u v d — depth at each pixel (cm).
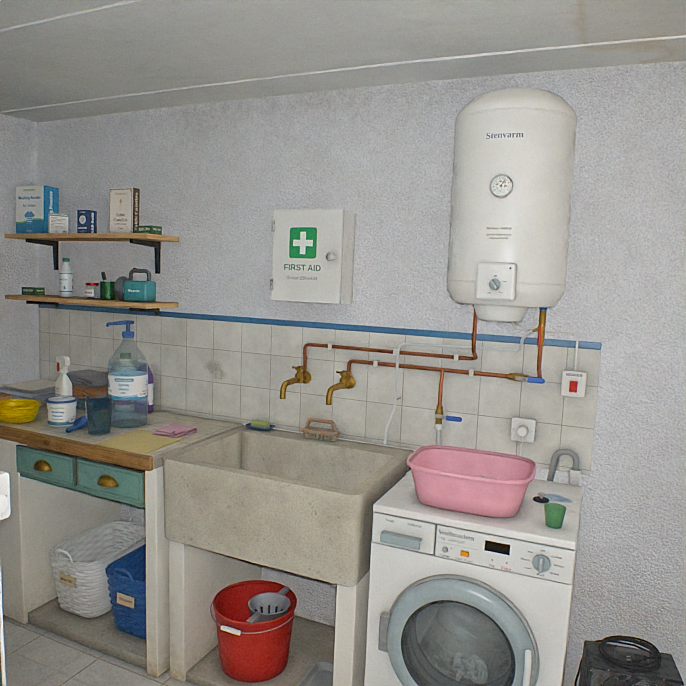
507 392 225.6
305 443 248.7
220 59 214.1
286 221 242.7
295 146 254.2
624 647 211.3
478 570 177.9
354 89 241.5
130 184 291.6
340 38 191.5
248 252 267.7
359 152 242.9
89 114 295.5
